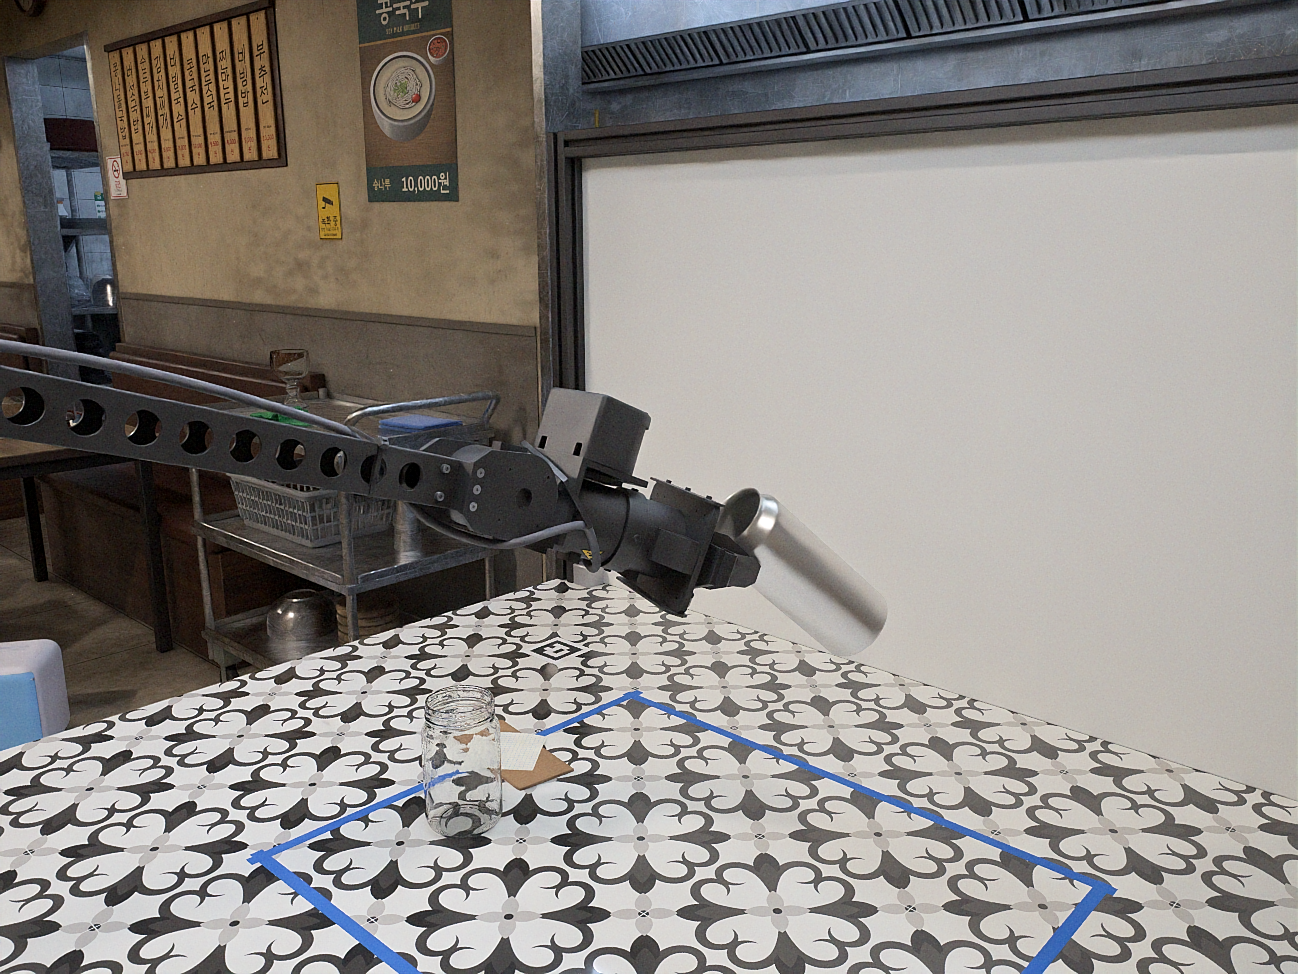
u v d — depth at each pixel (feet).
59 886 3.193
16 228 16.381
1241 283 3.509
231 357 12.377
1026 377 4.064
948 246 4.192
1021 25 11.302
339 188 10.283
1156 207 3.647
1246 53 10.308
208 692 4.538
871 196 4.387
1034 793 3.711
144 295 13.651
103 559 12.682
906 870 3.260
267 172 11.130
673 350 5.294
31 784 3.785
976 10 11.398
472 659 4.885
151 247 13.317
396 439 8.248
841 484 4.736
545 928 2.988
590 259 5.589
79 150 17.095
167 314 13.325
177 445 1.782
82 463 10.421
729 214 4.908
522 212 8.576
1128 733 4.032
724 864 3.290
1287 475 3.513
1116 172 3.716
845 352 4.603
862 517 4.689
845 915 3.044
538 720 4.268
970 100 3.897
